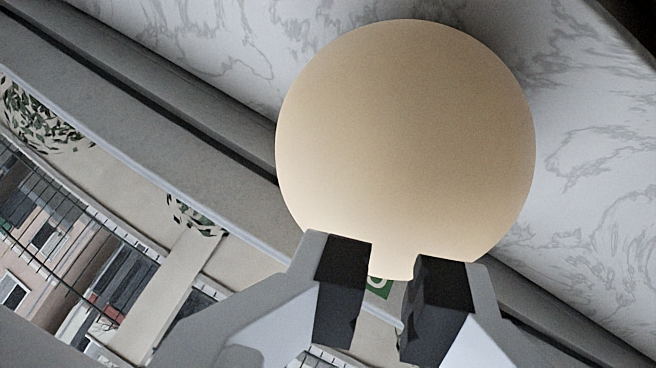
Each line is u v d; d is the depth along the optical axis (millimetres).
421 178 83
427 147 82
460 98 83
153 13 200
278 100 217
